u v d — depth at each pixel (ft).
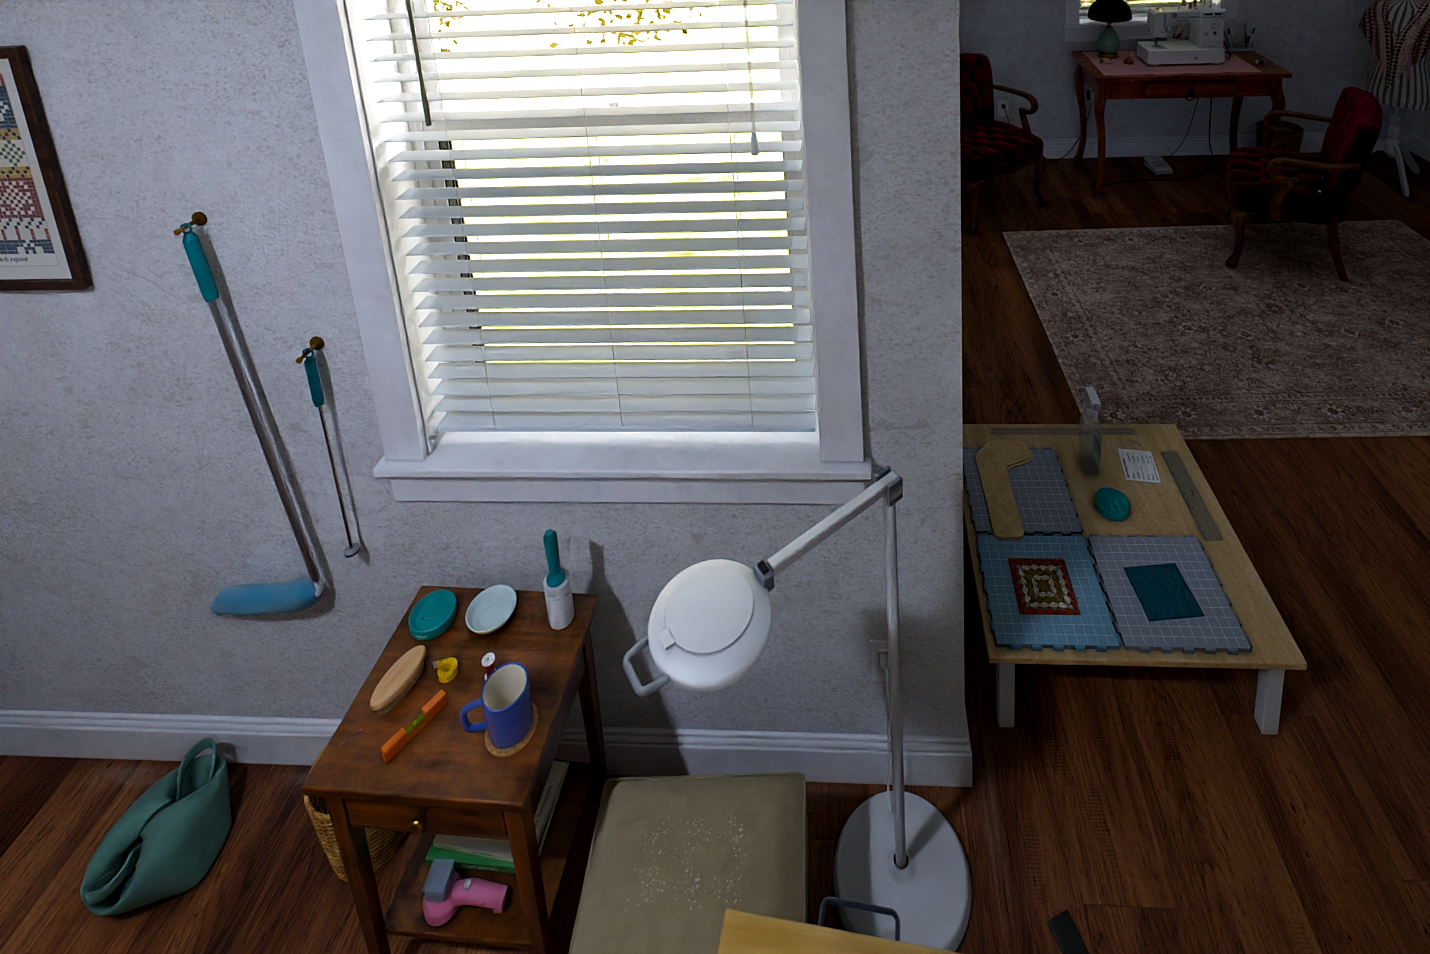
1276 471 8.598
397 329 5.315
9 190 5.275
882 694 5.854
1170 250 12.968
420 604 5.506
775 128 5.005
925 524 5.485
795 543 4.302
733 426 5.496
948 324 5.118
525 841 4.534
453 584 5.869
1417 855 5.425
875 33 4.704
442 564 5.833
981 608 6.421
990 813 5.782
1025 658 6.027
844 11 4.622
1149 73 14.361
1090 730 6.270
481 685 5.013
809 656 5.815
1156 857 5.489
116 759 6.444
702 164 5.192
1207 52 14.586
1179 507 7.246
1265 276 12.113
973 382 10.211
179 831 5.597
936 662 5.755
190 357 5.549
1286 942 5.046
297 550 5.888
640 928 4.421
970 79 15.239
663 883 4.599
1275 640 6.051
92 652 6.257
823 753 5.959
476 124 5.493
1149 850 5.528
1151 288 11.969
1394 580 7.333
